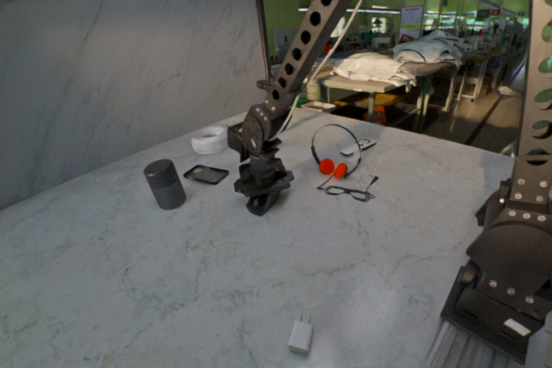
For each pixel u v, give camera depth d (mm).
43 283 433
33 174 752
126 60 848
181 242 513
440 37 2181
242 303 379
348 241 470
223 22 1059
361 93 2485
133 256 487
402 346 295
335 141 880
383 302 353
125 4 775
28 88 667
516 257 208
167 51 941
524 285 212
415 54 2202
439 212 506
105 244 525
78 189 773
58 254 505
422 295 353
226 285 411
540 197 191
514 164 208
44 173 776
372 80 1591
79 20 700
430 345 289
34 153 736
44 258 495
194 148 899
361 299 363
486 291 244
